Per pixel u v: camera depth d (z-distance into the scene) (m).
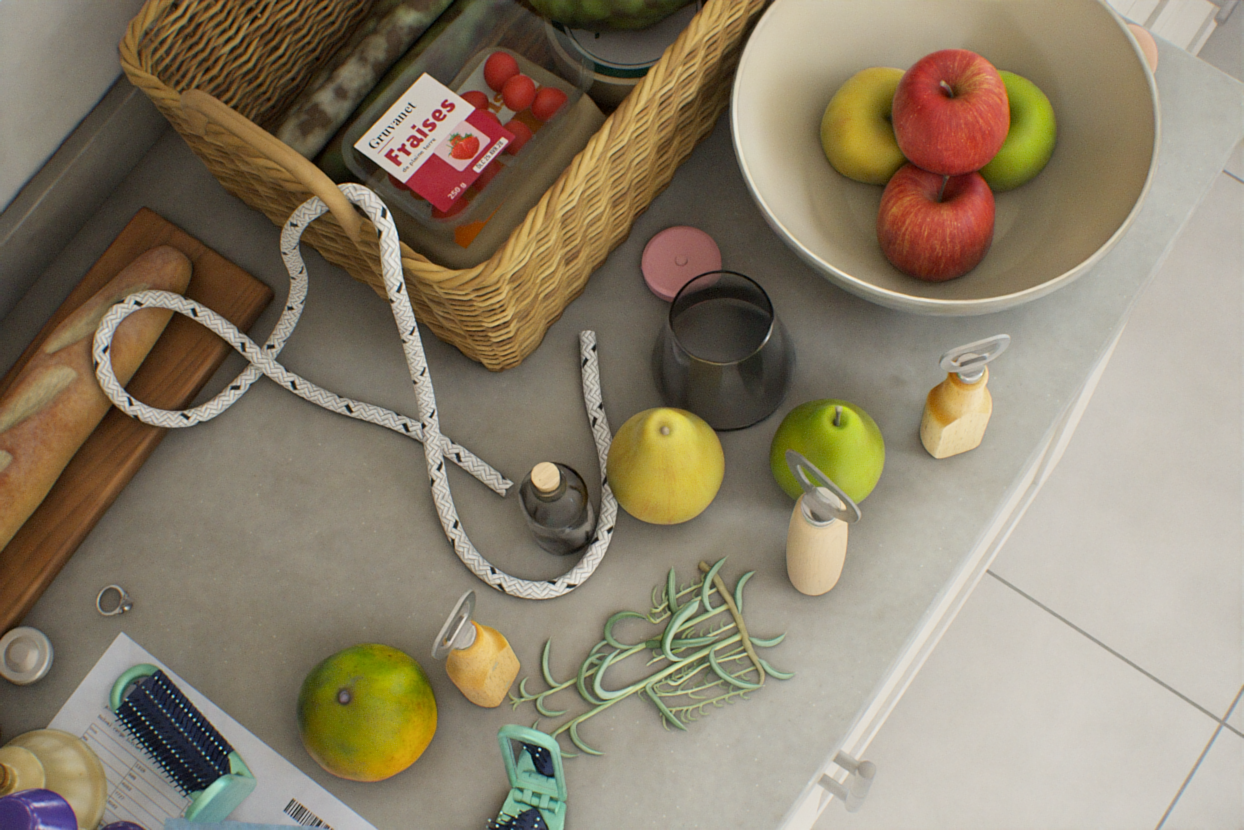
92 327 1.079
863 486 1.013
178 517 1.089
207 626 1.063
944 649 1.928
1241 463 1.974
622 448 1.015
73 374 1.065
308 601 1.064
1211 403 2.002
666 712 1.017
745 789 1.005
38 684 1.058
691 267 1.107
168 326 1.117
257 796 1.024
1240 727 1.871
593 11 1.068
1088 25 1.059
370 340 1.120
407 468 1.089
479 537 1.070
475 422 1.096
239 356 1.124
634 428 1.008
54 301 1.148
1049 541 1.961
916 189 1.038
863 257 1.085
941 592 1.037
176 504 1.092
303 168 0.913
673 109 1.035
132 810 1.026
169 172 1.175
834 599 1.040
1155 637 1.914
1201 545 1.945
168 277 1.100
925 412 1.028
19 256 1.121
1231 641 1.905
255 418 1.108
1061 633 1.924
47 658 1.044
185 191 1.169
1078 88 1.082
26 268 1.135
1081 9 1.057
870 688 1.020
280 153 0.914
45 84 1.079
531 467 1.083
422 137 1.017
